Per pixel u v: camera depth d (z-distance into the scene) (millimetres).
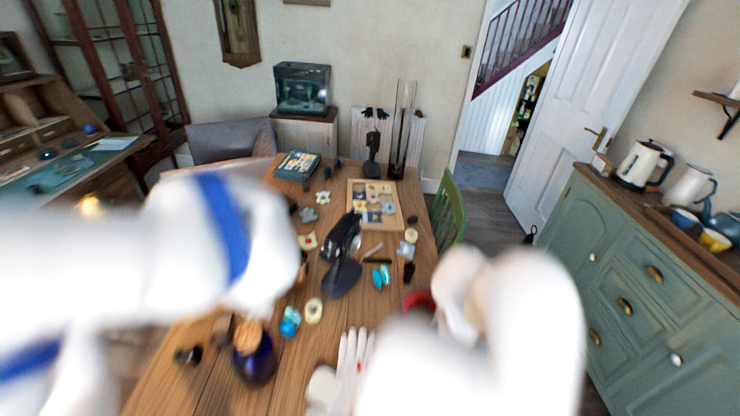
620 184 1318
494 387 171
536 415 157
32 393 158
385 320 746
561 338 167
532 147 2343
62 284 146
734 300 763
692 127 1198
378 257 933
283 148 2195
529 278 190
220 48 2068
